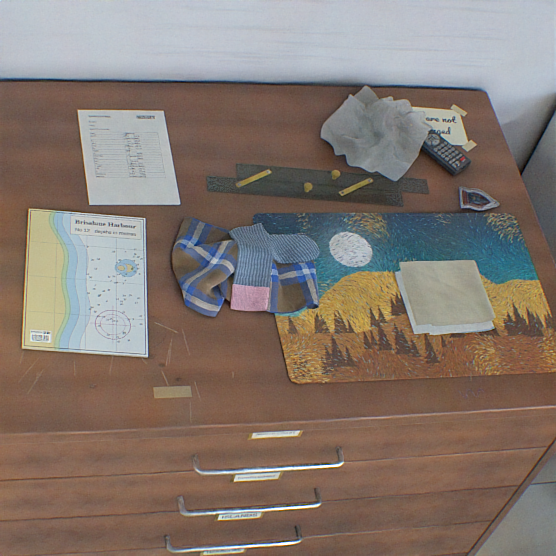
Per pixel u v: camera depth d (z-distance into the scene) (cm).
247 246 236.8
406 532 273.7
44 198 240.0
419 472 251.7
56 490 230.9
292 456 236.6
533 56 280.3
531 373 239.9
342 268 244.9
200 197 248.2
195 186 249.6
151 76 264.5
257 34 260.6
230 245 237.1
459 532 279.3
